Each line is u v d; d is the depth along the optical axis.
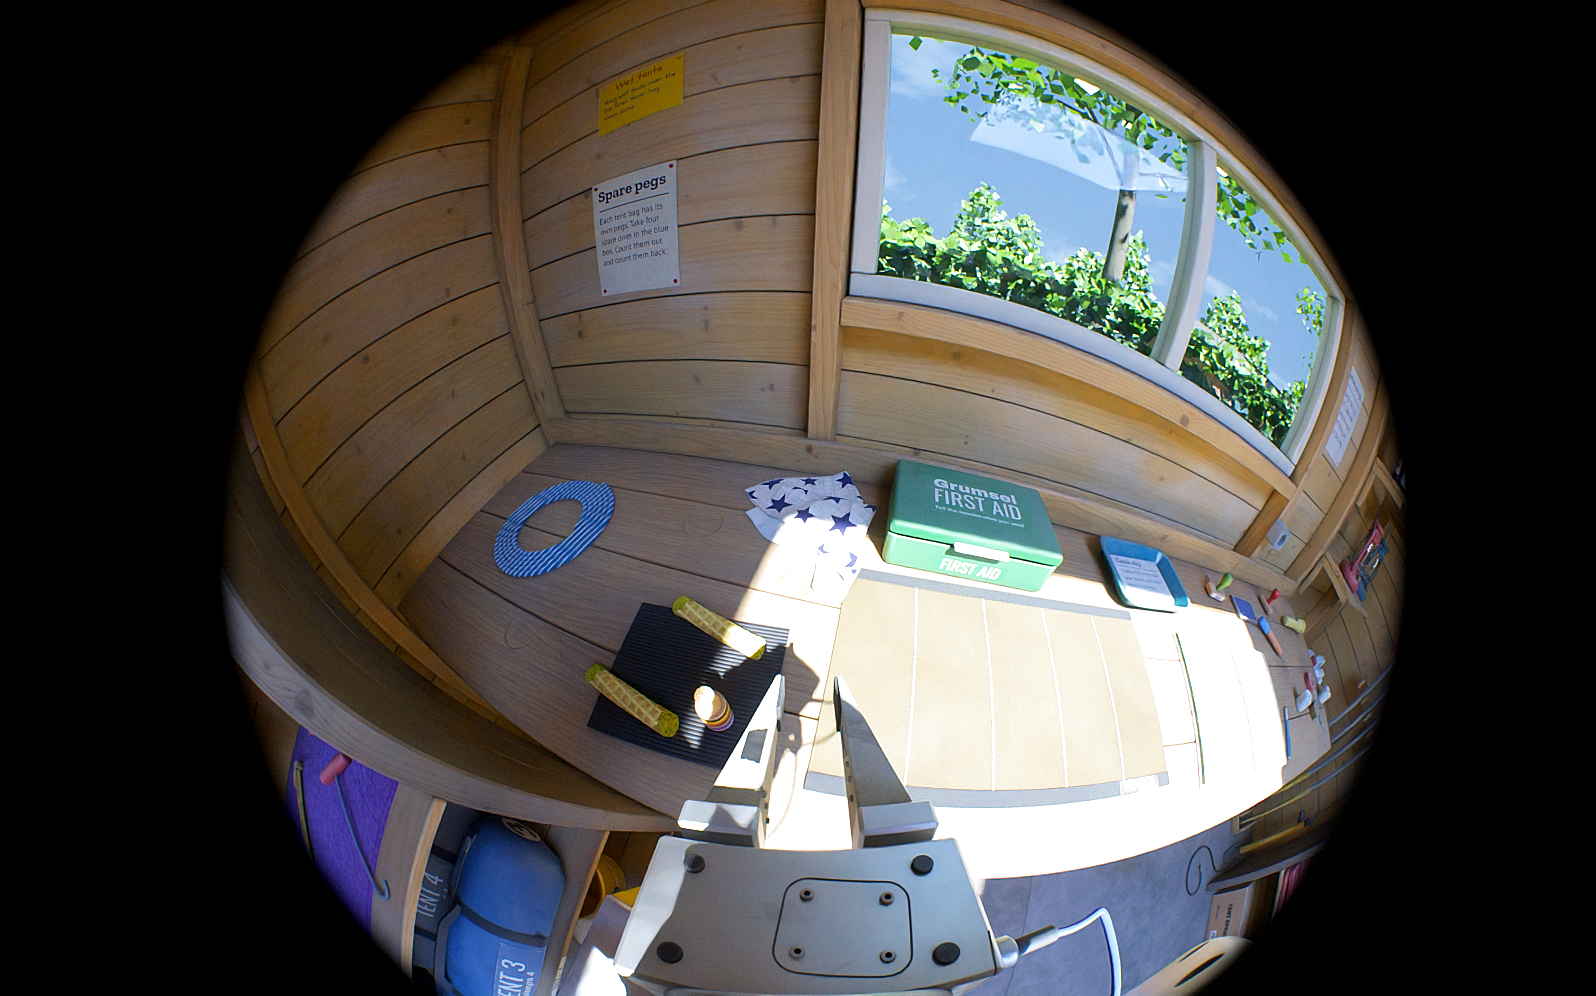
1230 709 0.265
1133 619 0.429
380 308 0.201
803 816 0.272
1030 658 0.391
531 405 0.714
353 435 0.244
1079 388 0.483
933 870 0.064
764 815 0.104
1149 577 0.482
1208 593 0.455
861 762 0.118
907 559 0.486
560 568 0.470
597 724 0.312
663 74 0.188
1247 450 0.328
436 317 0.349
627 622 0.415
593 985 0.143
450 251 0.294
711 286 0.522
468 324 0.439
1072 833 0.229
